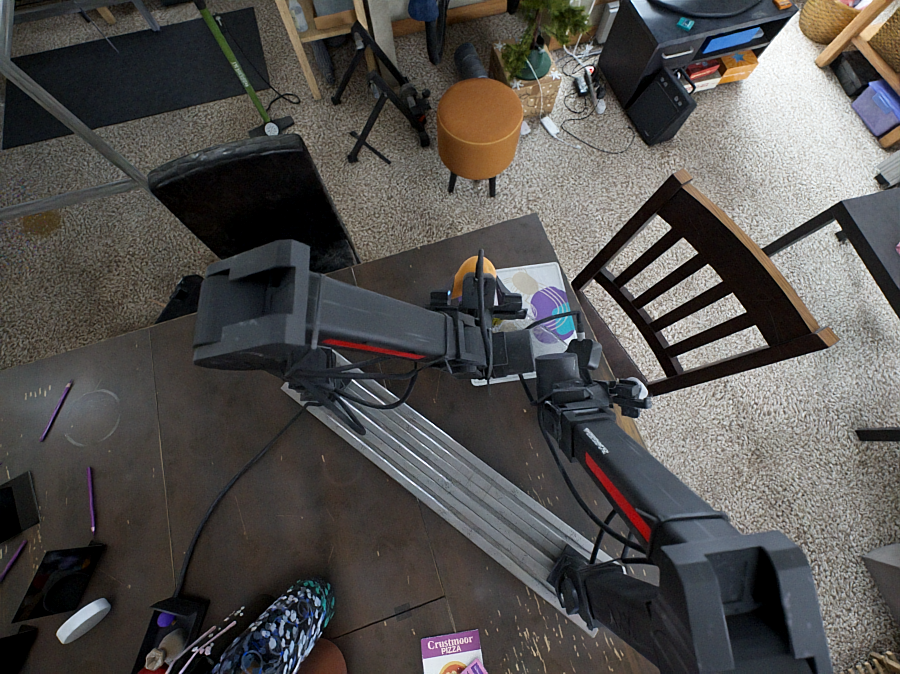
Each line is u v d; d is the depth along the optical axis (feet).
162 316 4.035
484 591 1.987
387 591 1.991
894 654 4.338
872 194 4.633
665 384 3.033
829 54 6.775
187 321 2.449
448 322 1.290
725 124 6.625
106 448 2.219
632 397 1.756
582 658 1.896
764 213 6.084
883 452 4.989
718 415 5.150
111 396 2.310
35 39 7.400
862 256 4.529
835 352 5.395
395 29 7.184
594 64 7.021
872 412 5.143
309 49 7.252
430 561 2.030
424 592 1.988
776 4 5.804
